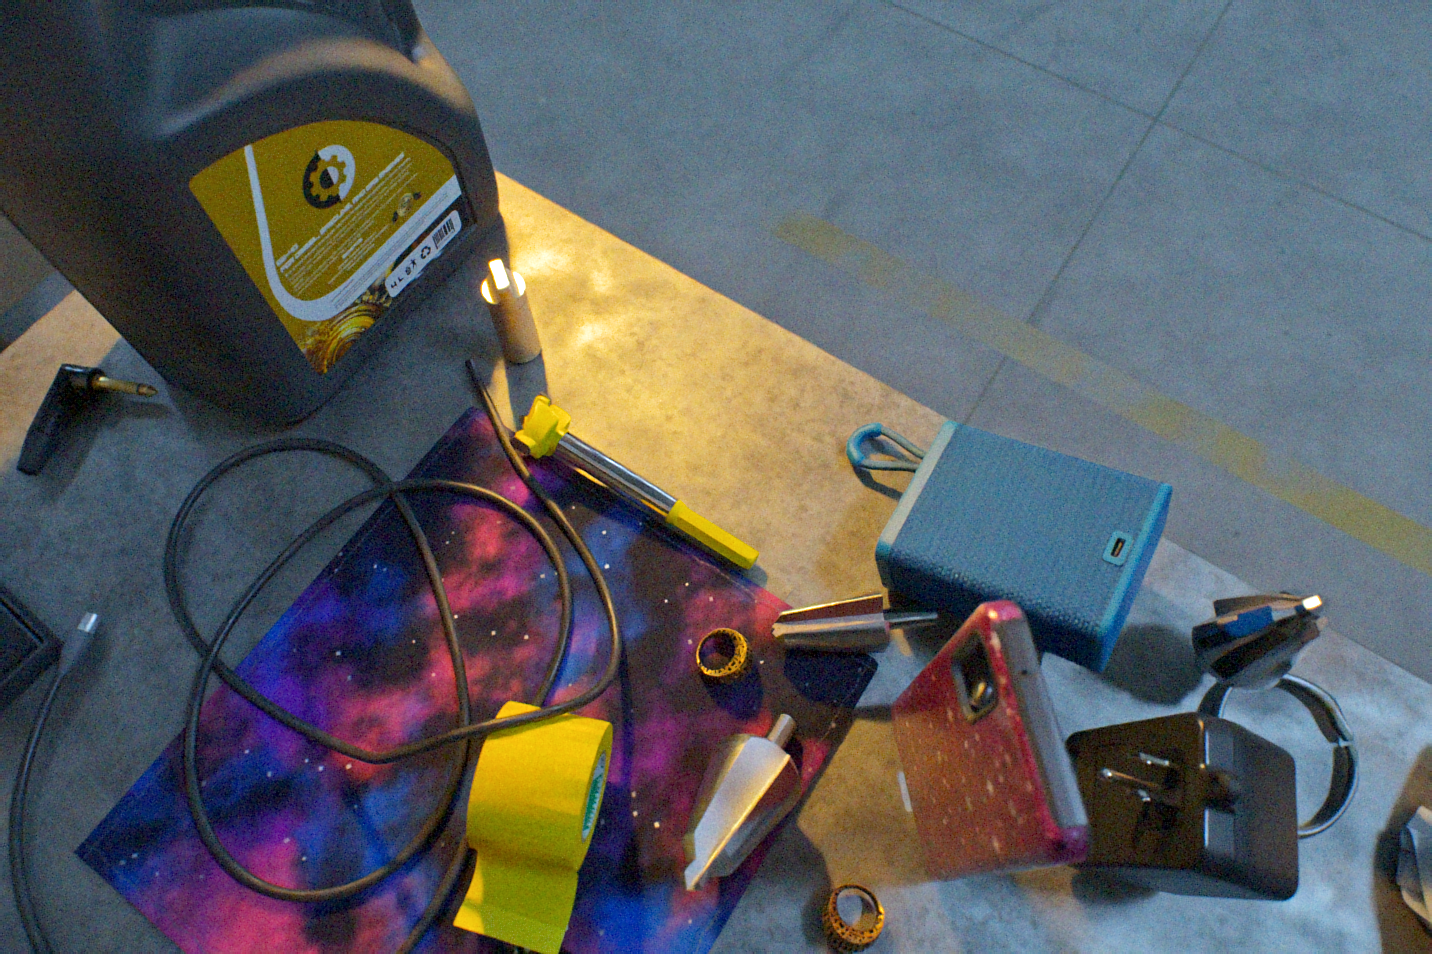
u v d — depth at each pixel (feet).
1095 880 1.286
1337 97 5.901
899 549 1.347
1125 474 1.316
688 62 6.038
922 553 1.332
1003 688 0.887
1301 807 1.325
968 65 6.022
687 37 6.133
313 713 1.373
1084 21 6.190
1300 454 4.850
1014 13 6.223
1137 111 5.853
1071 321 5.196
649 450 1.563
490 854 1.240
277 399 1.460
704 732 1.361
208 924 1.257
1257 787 1.089
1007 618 0.904
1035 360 5.090
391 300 1.560
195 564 1.480
